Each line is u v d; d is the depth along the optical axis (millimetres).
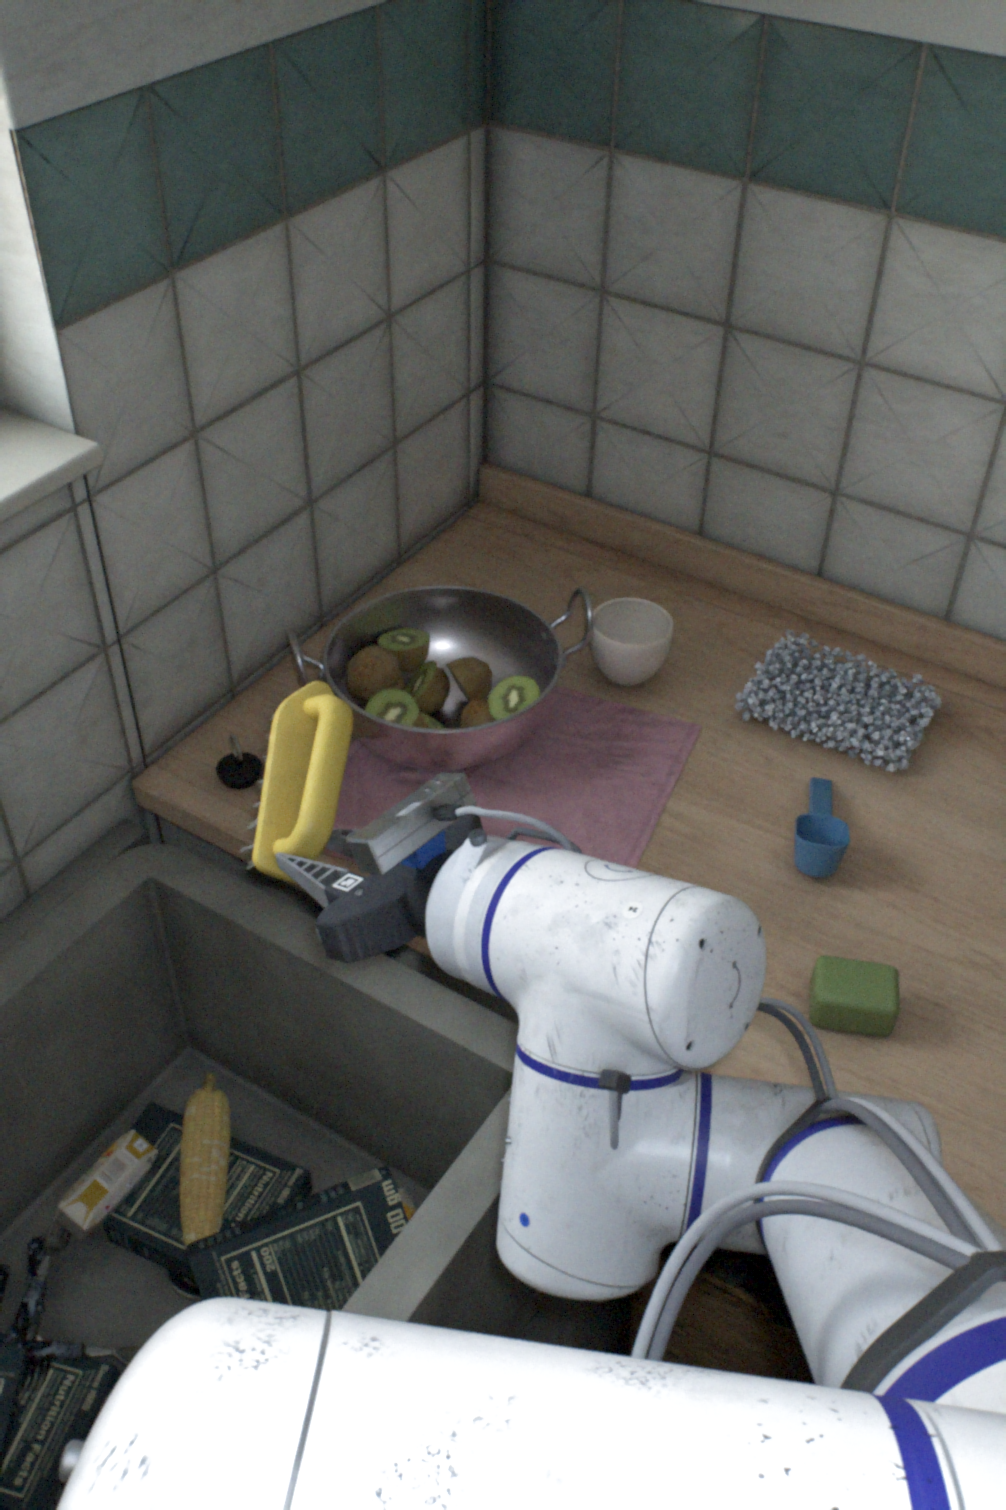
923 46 1184
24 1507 1117
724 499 1568
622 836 1311
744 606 1594
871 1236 517
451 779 895
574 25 1344
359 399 1452
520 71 1403
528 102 1418
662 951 733
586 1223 783
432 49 1331
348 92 1252
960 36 1162
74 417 1120
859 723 1405
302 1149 1412
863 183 1279
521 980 799
